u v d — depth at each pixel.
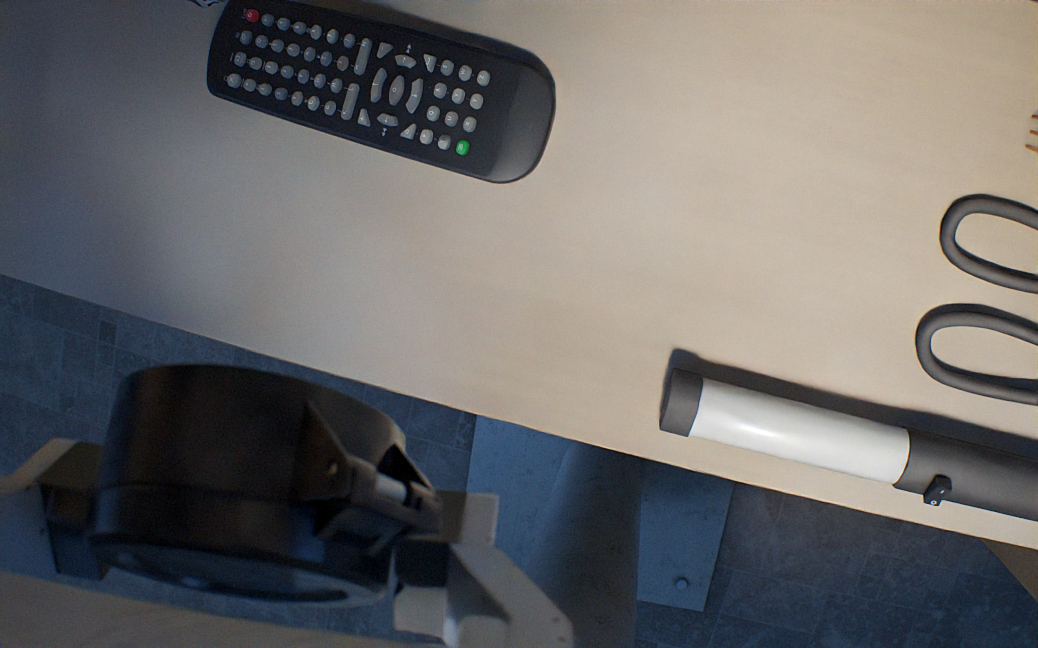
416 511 0.103
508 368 0.431
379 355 0.442
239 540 0.094
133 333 1.476
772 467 0.415
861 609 1.318
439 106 0.401
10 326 1.528
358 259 0.436
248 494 0.096
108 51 0.445
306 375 1.426
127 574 1.561
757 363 0.409
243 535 0.094
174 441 0.098
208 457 0.097
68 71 0.452
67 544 0.118
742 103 0.393
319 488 0.096
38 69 0.455
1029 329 0.374
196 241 0.451
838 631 1.330
